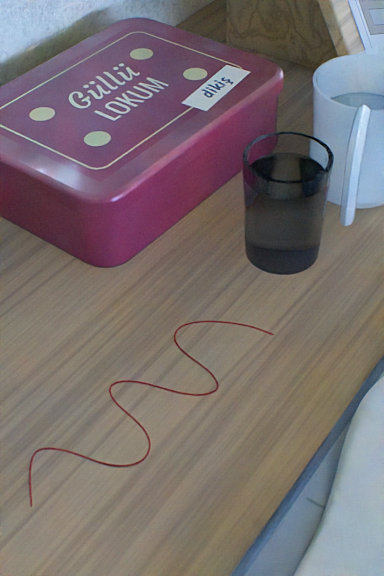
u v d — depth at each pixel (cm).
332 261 55.0
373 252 55.5
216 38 77.5
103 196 50.6
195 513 41.8
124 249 54.0
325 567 38.5
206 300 52.7
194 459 44.1
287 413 46.1
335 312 51.6
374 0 67.4
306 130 66.1
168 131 55.3
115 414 46.4
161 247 56.4
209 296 52.9
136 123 56.1
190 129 55.5
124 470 43.7
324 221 58.0
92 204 50.6
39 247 56.8
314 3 69.2
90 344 50.2
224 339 50.2
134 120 56.4
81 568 39.8
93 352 49.7
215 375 48.2
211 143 56.4
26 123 56.5
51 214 54.2
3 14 62.3
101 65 61.9
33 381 48.2
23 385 48.0
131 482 43.2
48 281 54.3
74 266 55.3
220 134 56.8
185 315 51.7
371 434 43.7
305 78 71.9
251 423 45.7
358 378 47.8
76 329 51.1
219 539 40.7
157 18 78.1
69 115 57.0
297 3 70.2
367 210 58.7
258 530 41.0
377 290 52.9
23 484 43.2
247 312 51.8
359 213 58.5
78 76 60.8
